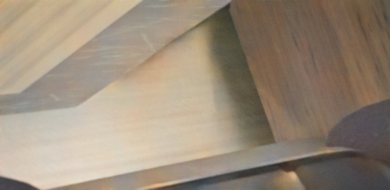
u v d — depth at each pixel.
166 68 0.369
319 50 0.325
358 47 0.313
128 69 0.261
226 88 0.382
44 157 0.326
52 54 0.226
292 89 0.336
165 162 0.353
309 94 0.330
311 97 0.330
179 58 0.374
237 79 0.387
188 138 0.363
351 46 0.315
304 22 0.329
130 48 0.244
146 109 0.357
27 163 0.322
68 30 0.214
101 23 0.217
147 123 0.355
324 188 0.072
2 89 0.238
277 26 0.338
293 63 0.334
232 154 0.081
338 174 0.073
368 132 0.081
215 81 0.380
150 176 0.077
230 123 0.376
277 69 0.340
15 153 0.321
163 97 0.363
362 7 0.310
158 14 0.227
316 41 0.326
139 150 0.348
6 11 0.193
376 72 0.309
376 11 0.306
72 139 0.335
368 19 0.309
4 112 0.261
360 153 0.077
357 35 0.313
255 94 0.389
